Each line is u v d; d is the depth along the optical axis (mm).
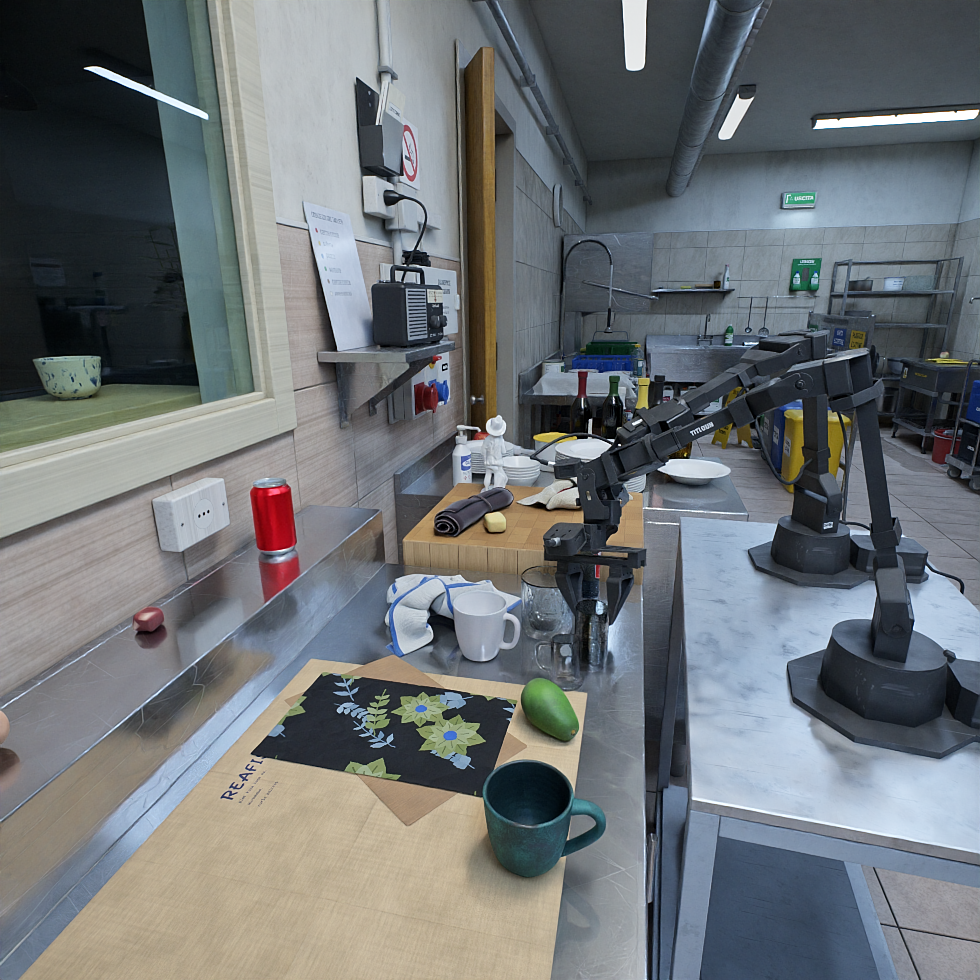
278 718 820
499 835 564
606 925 549
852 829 606
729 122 5323
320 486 1365
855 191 6707
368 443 1603
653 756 2003
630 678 907
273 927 546
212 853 620
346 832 643
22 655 704
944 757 697
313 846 627
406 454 1881
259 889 581
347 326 1362
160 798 694
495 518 1334
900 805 632
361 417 1552
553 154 4534
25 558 701
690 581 1138
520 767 625
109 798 625
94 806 608
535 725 778
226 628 817
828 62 4240
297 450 1262
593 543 879
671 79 4541
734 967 1125
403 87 1714
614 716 825
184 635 800
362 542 1194
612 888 584
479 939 534
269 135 1120
